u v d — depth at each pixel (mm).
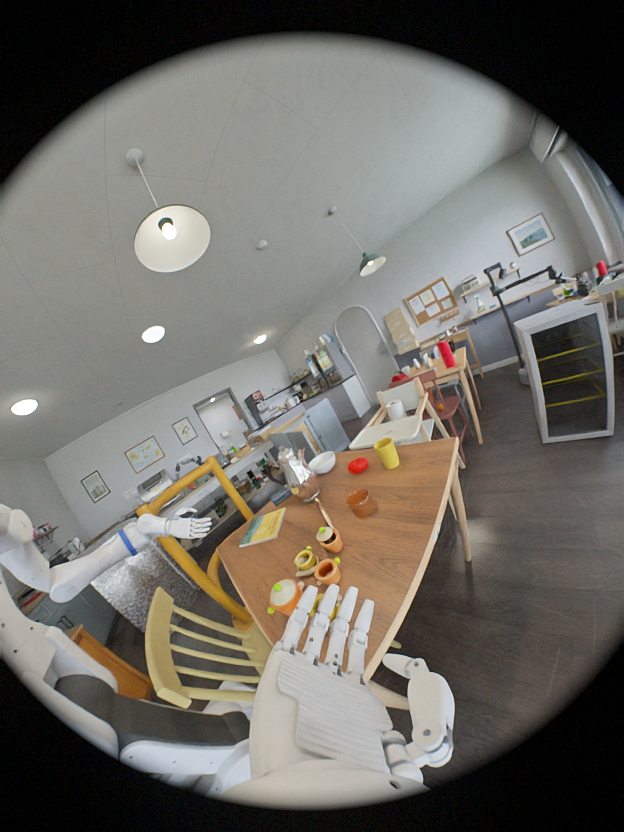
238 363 4958
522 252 1381
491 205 1308
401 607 251
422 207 1743
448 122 548
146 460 3270
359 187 1227
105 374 1819
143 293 1276
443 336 2636
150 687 492
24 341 693
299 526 644
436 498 433
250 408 4780
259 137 574
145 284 1207
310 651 98
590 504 439
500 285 1798
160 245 533
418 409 1054
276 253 1804
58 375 1216
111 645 902
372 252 2658
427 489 480
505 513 774
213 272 1595
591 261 816
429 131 654
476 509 928
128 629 1097
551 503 610
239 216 1120
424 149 841
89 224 521
